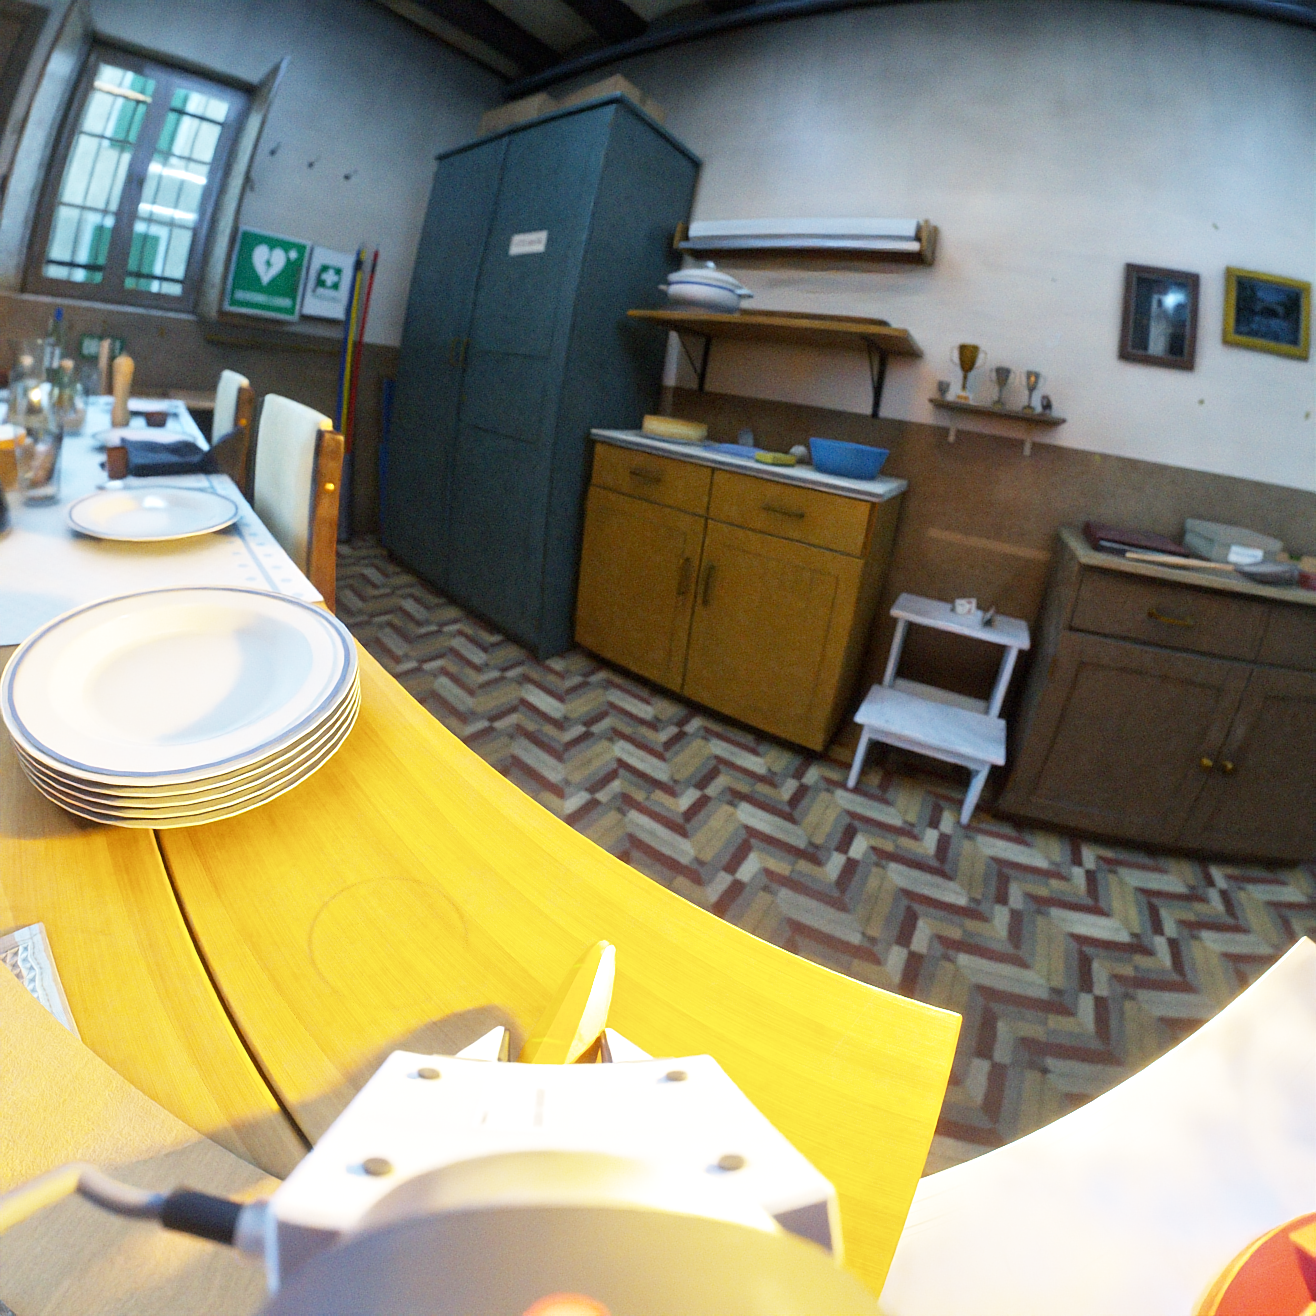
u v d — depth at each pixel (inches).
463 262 73.54
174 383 57.00
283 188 67.32
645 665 61.41
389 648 57.61
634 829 38.79
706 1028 5.18
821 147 69.06
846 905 32.56
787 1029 5.26
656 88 83.79
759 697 54.00
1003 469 57.75
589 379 66.21
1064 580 44.40
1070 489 53.98
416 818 8.25
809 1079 4.32
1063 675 39.74
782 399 71.23
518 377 65.59
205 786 5.26
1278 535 41.66
